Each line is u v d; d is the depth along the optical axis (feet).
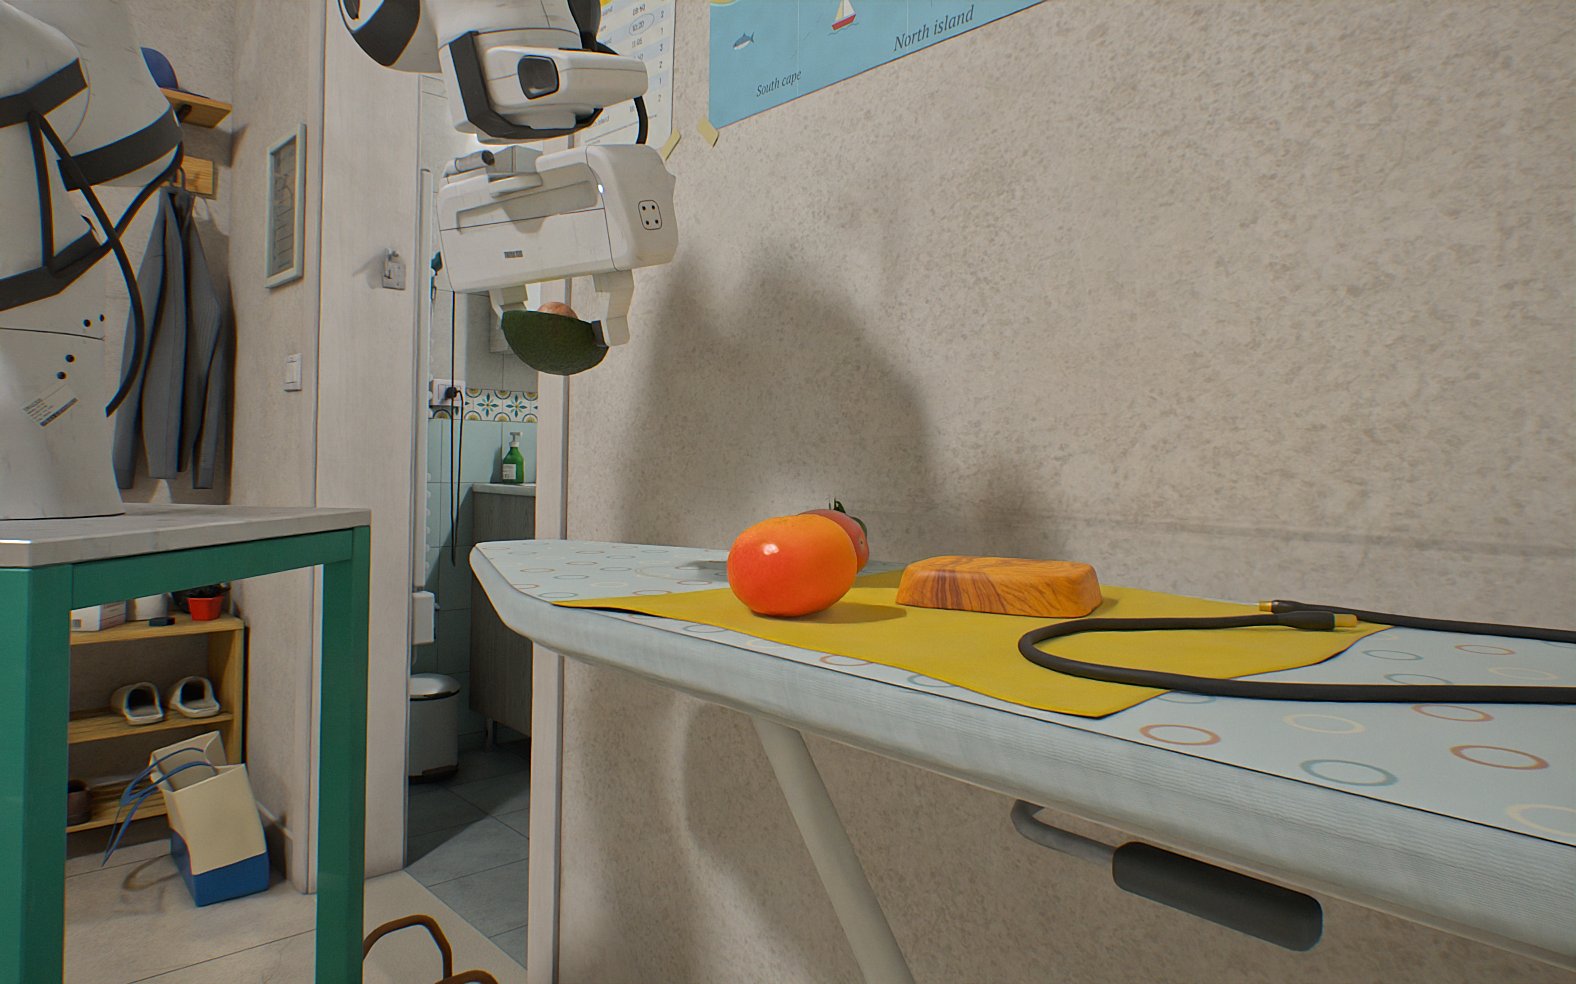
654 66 3.973
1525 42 1.873
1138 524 2.424
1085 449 2.533
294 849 7.047
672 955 3.787
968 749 1.145
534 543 3.157
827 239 3.236
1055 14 2.622
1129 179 2.458
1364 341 2.064
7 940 1.870
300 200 7.199
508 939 6.328
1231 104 2.277
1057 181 2.608
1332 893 0.916
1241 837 0.917
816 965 3.214
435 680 9.440
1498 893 0.772
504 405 10.600
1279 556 2.181
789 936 3.310
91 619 7.470
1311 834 0.873
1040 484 2.629
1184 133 2.357
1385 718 1.138
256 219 8.174
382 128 7.226
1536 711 1.184
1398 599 2.010
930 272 2.917
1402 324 2.014
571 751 4.356
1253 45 2.243
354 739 3.030
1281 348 2.186
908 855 2.938
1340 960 2.076
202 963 5.960
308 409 6.985
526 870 7.380
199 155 8.645
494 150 10.510
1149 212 2.418
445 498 10.169
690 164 3.791
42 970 1.912
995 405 2.739
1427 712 1.170
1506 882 0.769
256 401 8.079
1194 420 2.326
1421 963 1.969
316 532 2.867
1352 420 2.078
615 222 1.923
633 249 1.915
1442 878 0.800
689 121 3.801
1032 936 2.623
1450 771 0.943
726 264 3.619
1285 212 2.185
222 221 8.770
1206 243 2.313
